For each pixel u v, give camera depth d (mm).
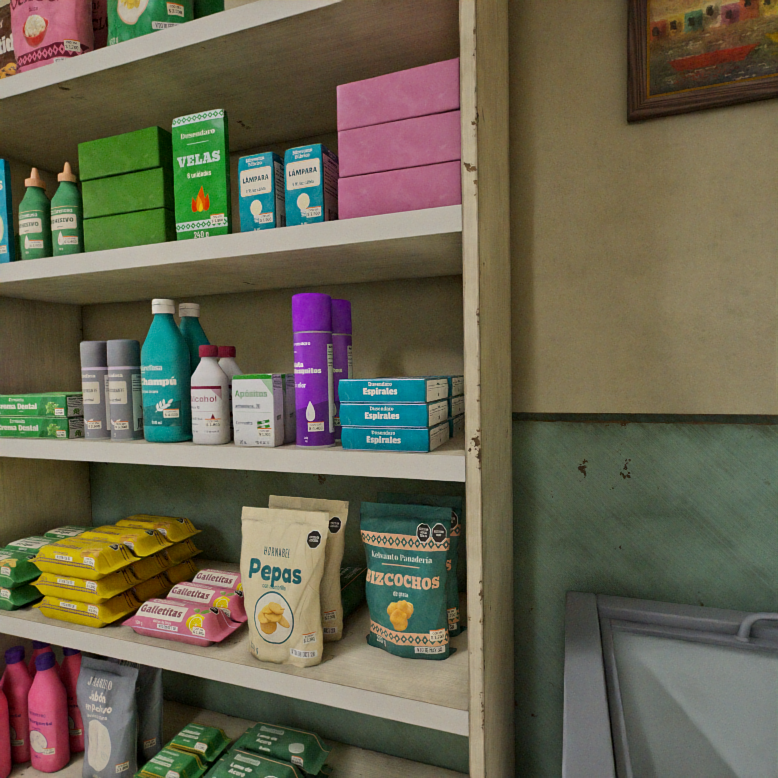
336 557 799
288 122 969
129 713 978
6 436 912
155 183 772
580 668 654
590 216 868
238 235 707
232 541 1150
